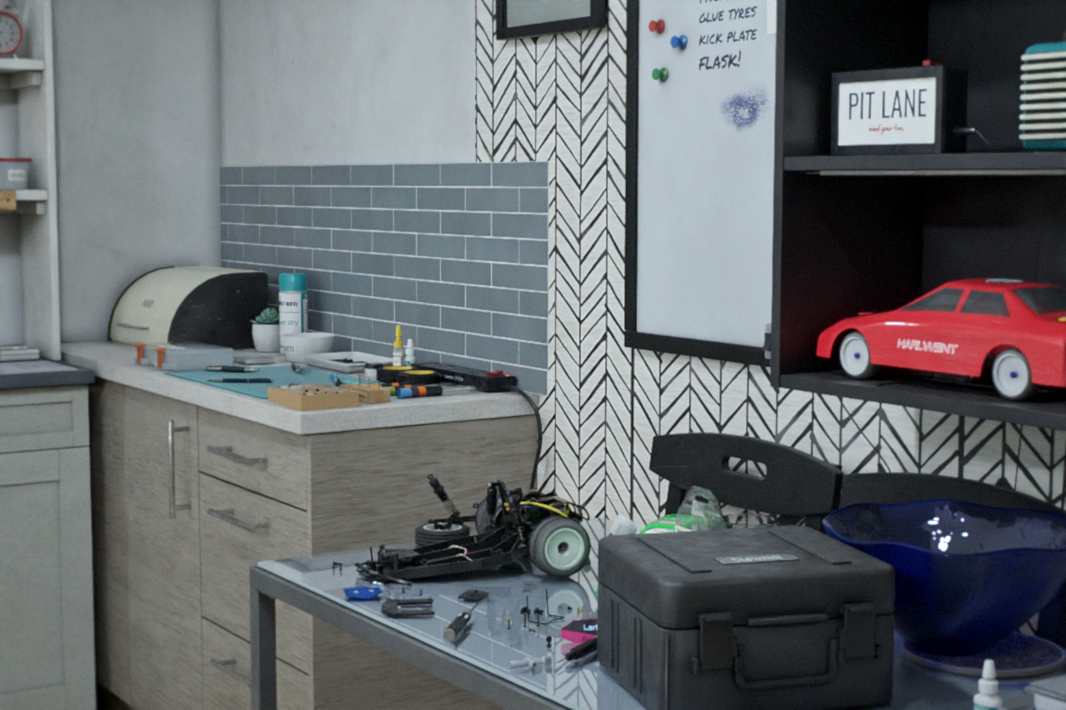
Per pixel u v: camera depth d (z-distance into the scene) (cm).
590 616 214.7
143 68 431.6
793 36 222.3
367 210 377.5
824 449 258.5
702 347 278.5
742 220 269.6
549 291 319.0
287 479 307.5
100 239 429.2
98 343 423.7
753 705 179.7
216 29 441.4
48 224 398.7
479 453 318.0
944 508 217.1
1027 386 196.2
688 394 285.6
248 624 325.8
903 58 233.4
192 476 345.7
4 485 376.7
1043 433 223.4
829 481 244.9
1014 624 195.9
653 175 288.3
